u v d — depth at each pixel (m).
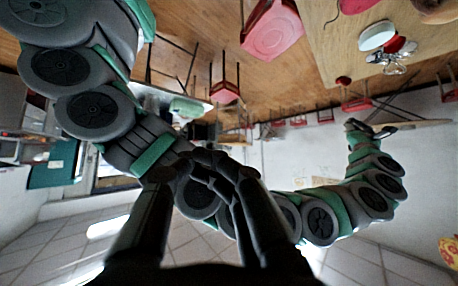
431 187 1.833
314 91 2.183
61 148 2.790
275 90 2.140
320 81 1.874
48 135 1.980
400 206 2.026
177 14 0.955
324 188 0.266
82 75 0.175
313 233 0.196
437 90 1.858
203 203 0.185
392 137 2.144
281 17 0.583
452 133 1.745
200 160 0.109
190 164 0.108
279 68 1.578
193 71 1.627
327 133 2.862
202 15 0.963
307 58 1.412
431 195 1.828
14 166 1.951
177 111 0.916
